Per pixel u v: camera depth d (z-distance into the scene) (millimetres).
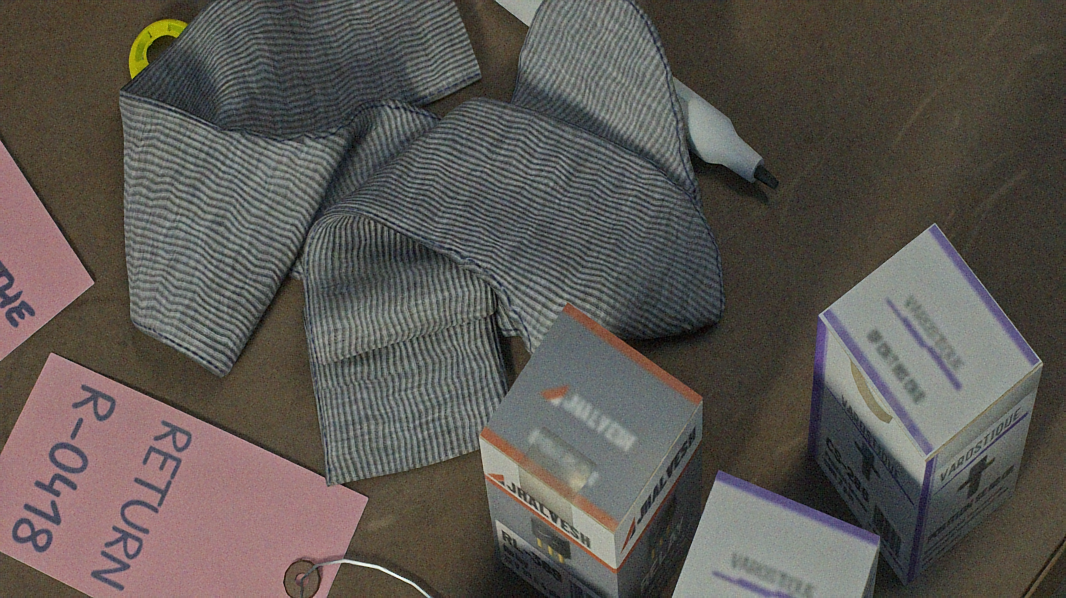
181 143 743
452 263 728
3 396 741
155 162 746
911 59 777
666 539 674
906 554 679
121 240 764
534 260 725
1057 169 754
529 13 781
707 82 777
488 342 732
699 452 665
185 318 724
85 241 765
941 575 693
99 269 760
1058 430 712
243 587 705
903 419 638
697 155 758
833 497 707
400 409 725
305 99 775
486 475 660
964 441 642
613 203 744
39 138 785
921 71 774
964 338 648
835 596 617
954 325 650
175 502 718
